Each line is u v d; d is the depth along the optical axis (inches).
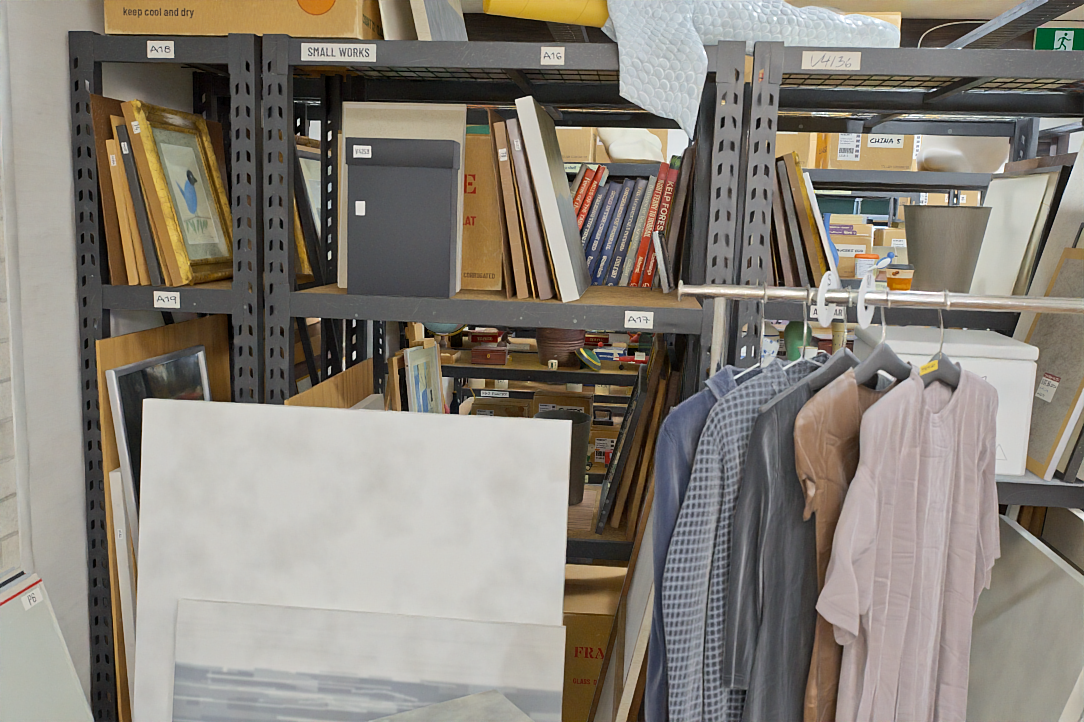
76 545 96.69
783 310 115.60
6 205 83.23
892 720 64.76
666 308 88.03
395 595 89.69
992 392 66.89
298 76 121.36
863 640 62.62
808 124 136.86
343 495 89.91
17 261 85.06
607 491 135.36
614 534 125.15
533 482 88.15
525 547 88.39
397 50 87.13
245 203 90.54
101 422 93.90
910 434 62.12
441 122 97.60
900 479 62.66
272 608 89.96
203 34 89.83
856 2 214.27
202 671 90.56
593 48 85.38
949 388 65.00
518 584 88.55
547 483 88.03
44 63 87.91
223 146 117.87
